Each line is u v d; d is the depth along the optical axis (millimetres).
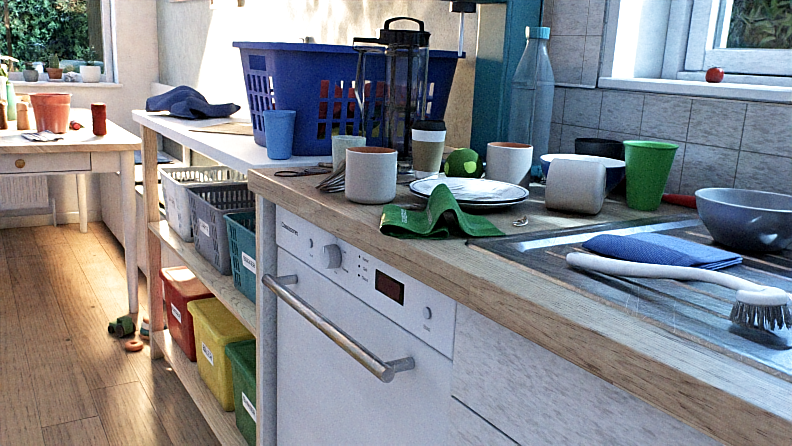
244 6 3010
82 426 2072
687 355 556
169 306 2424
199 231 2016
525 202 1129
